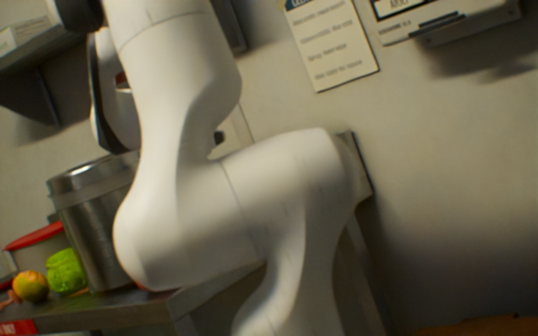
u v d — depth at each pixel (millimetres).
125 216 849
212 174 850
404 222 1739
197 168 849
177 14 871
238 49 1850
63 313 1532
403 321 1821
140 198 850
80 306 1527
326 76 1737
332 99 1753
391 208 1748
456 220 1660
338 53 1701
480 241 1641
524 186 1546
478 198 1614
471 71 1540
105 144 1351
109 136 1340
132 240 836
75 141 2322
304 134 875
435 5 1420
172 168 842
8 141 2527
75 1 958
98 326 1473
